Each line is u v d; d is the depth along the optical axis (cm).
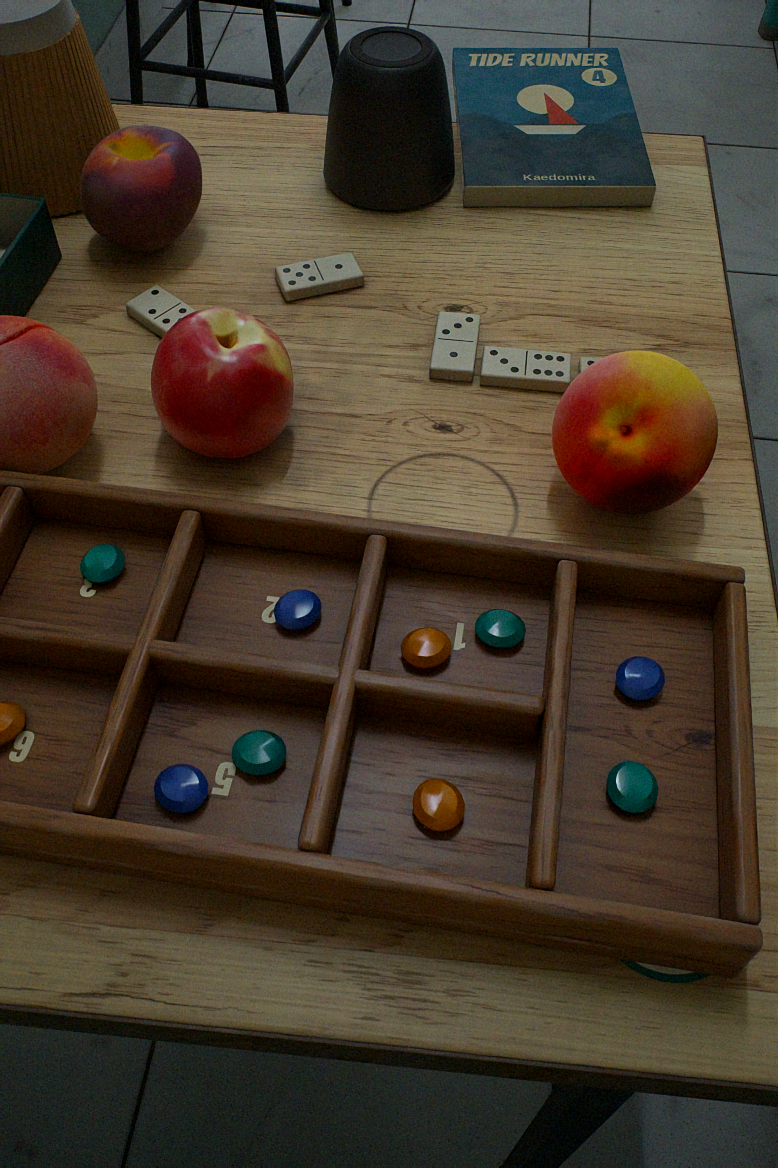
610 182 64.3
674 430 44.5
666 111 207.3
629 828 39.3
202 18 230.2
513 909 35.2
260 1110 99.4
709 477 51.6
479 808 39.7
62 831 36.7
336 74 61.2
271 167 67.9
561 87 71.1
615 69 72.5
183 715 42.1
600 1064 35.5
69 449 49.0
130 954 37.6
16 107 59.4
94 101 62.1
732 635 41.7
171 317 57.5
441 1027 36.1
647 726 41.9
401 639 44.4
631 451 44.6
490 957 37.6
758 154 198.2
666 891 37.8
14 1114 99.2
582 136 67.4
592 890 37.8
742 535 49.4
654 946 35.7
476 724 41.1
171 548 44.3
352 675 40.5
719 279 61.0
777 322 168.8
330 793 37.6
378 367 56.4
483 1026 36.2
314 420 53.9
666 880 38.1
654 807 39.8
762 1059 35.5
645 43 223.8
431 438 53.2
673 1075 35.3
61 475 51.6
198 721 42.0
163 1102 99.8
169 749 41.2
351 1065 101.8
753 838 36.5
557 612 42.3
